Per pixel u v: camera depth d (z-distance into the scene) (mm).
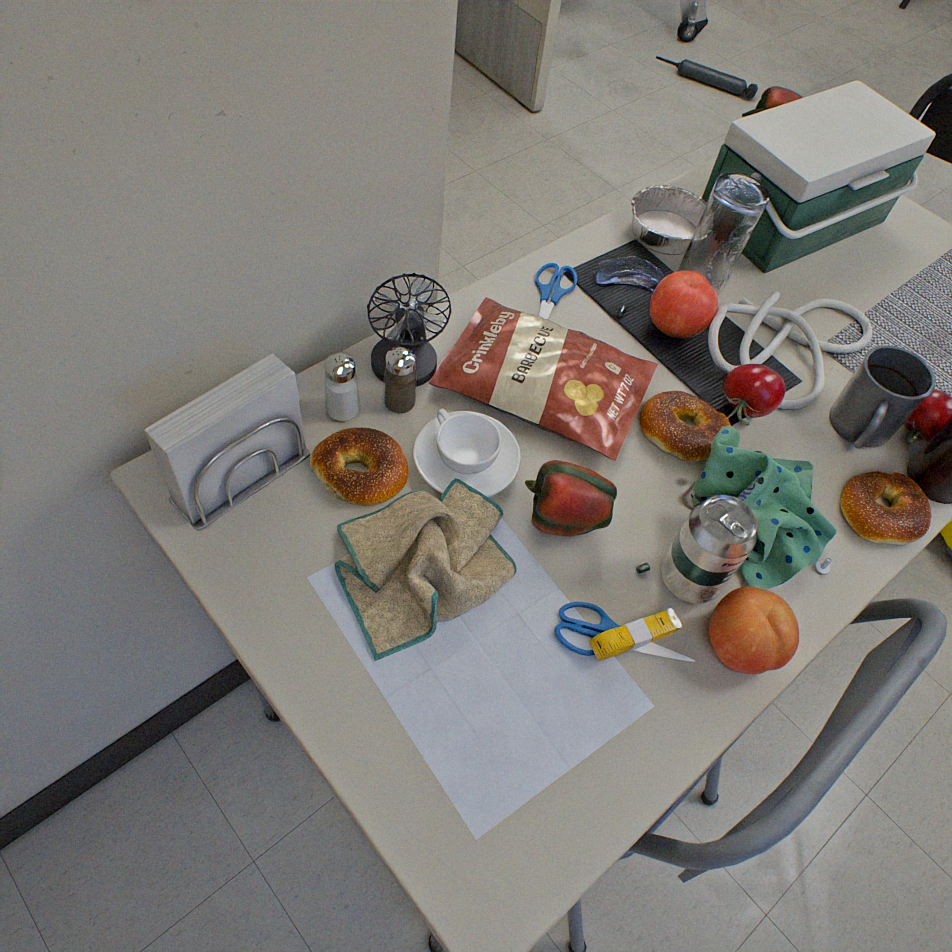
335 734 729
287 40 678
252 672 754
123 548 996
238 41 650
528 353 955
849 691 901
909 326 1103
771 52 3012
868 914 1368
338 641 778
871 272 1165
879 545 897
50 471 830
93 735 1264
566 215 2359
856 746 715
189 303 801
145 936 1260
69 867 1304
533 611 814
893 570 880
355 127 789
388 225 917
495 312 1005
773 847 1415
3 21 533
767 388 928
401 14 736
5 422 752
